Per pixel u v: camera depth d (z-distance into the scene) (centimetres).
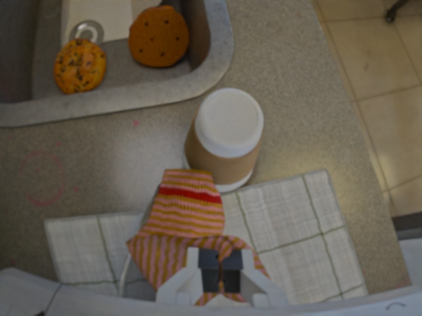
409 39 169.5
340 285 28.0
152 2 47.1
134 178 27.7
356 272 29.1
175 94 32.3
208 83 33.9
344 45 154.3
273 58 37.8
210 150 21.9
